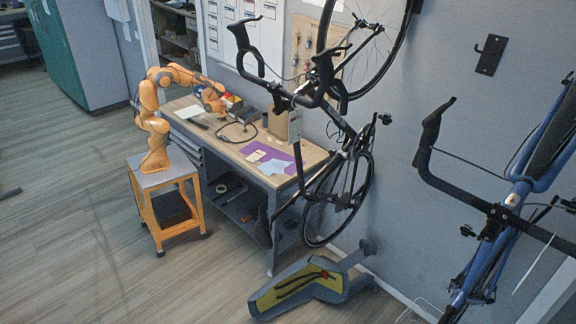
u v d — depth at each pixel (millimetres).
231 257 2904
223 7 2703
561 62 1408
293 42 2342
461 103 1747
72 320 2451
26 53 5795
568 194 1577
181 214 2844
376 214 2458
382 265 2624
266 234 1672
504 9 1470
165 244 2993
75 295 2601
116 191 3499
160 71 2260
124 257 2878
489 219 906
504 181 1752
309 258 2495
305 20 2199
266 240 1689
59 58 4397
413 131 1996
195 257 2895
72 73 4257
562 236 1665
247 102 2995
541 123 1081
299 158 1618
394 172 2205
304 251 2971
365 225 2581
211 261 2868
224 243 3017
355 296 2650
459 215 2004
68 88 4674
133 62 4311
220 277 2752
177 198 2964
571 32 1350
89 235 3050
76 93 4493
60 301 2561
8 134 4247
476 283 1443
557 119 901
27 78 5484
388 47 1900
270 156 2454
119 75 4582
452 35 1651
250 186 3295
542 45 1429
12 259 2837
